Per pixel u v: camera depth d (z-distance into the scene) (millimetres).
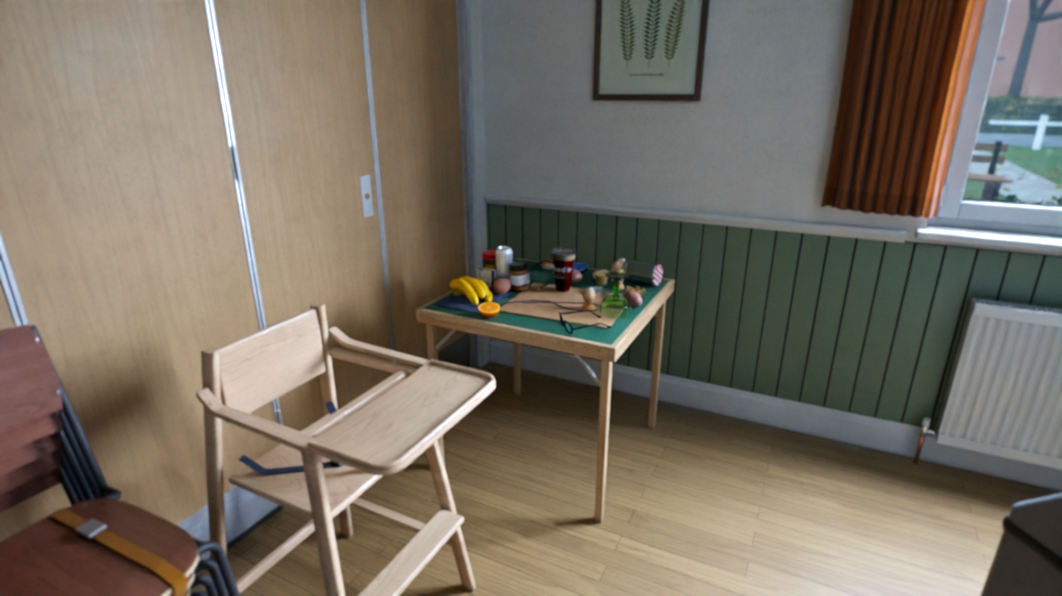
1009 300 2112
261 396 1478
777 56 2221
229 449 1899
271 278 1945
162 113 1544
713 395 2748
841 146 2177
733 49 2282
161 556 1051
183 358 1707
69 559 1045
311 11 1919
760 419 2678
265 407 2006
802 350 2511
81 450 1224
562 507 2162
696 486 2267
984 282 2132
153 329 1613
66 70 1333
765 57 2240
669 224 2610
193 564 1052
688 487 2262
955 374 2189
